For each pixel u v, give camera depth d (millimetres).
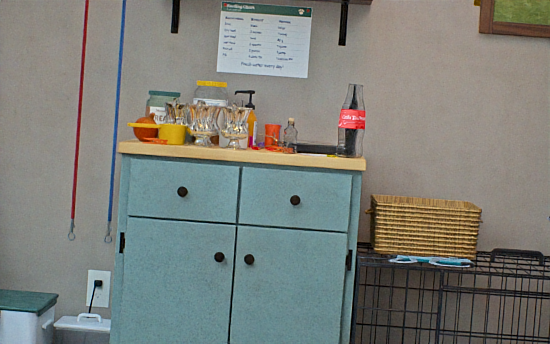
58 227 4684
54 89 4662
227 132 4256
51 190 4679
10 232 4689
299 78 4639
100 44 4651
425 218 4268
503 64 4618
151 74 4651
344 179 4195
